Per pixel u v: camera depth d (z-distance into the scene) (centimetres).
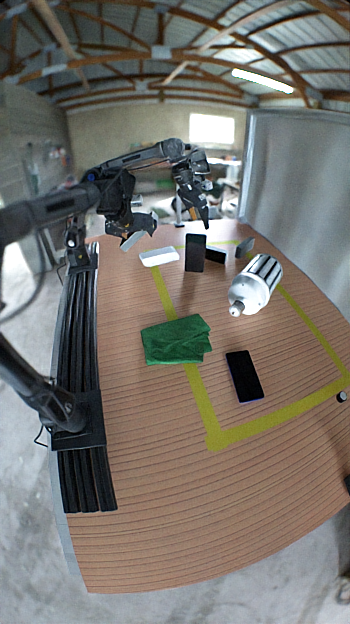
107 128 356.7
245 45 122.0
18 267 267.2
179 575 20.8
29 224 19.8
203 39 149.6
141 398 49.2
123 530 27.9
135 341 61.0
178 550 25.2
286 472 35.2
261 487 33.7
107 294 75.4
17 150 137.7
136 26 117.9
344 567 36.7
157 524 29.3
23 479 91.9
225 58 202.9
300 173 68.1
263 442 40.7
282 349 58.2
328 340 59.7
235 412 46.3
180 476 36.7
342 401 43.9
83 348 58.2
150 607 40.1
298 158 65.3
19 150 141.9
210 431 43.4
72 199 25.6
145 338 58.2
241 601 40.2
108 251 97.6
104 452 37.8
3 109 90.2
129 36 100.9
